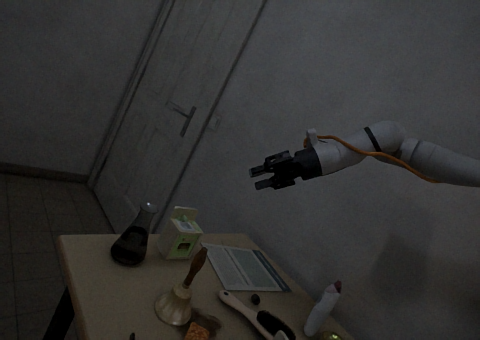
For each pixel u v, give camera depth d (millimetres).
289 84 1191
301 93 1139
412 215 789
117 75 2178
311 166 592
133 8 2044
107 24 1980
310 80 1124
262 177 1177
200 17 1802
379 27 979
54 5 1744
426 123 817
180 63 1842
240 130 1327
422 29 882
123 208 1919
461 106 769
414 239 774
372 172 887
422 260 751
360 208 887
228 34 1559
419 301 736
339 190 945
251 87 1342
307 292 940
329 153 589
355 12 1055
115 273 569
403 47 909
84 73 2021
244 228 1180
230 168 1315
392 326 763
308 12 1209
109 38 2027
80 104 2094
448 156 531
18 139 1933
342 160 590
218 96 1476
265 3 1410
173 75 1868
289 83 1192
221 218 1282
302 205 1024
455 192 737
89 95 2108
